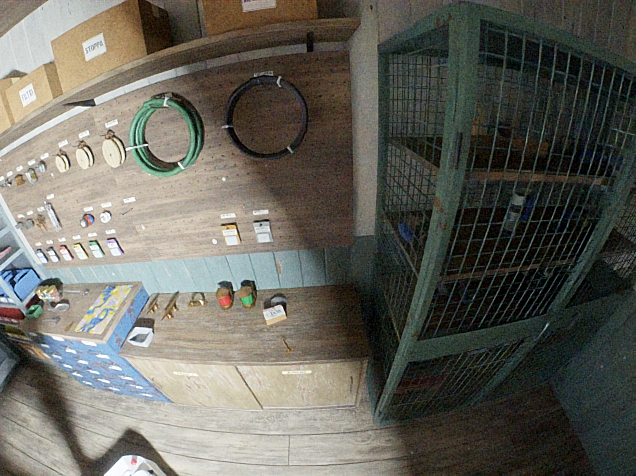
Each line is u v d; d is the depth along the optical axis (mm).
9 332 1605
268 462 1325
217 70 808
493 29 304
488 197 1158
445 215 532
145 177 1054
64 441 1254
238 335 1242
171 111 888
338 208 1176
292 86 766
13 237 1249
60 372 1819
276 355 1129
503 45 516
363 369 1181
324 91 871
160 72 798
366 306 1630
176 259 1388
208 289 1530
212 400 1485
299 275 1461
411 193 1160
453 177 477
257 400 1480
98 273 1462
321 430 1495
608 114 767
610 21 496
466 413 1416
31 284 1371
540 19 605
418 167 1081
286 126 953
